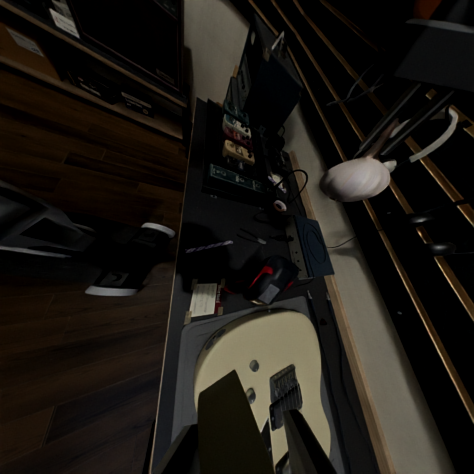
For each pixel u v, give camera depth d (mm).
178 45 800
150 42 787
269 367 264
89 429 557
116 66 831
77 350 610
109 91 991
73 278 579
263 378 251
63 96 958
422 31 85
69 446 523
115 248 687
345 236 520
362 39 513
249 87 629
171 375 221
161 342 764
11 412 490
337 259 539
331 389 368
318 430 269
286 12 851
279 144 685
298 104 838
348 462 321
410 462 335
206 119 473
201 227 344
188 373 229
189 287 281
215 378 214
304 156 752
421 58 93
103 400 598
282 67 524
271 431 227
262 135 786
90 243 575
